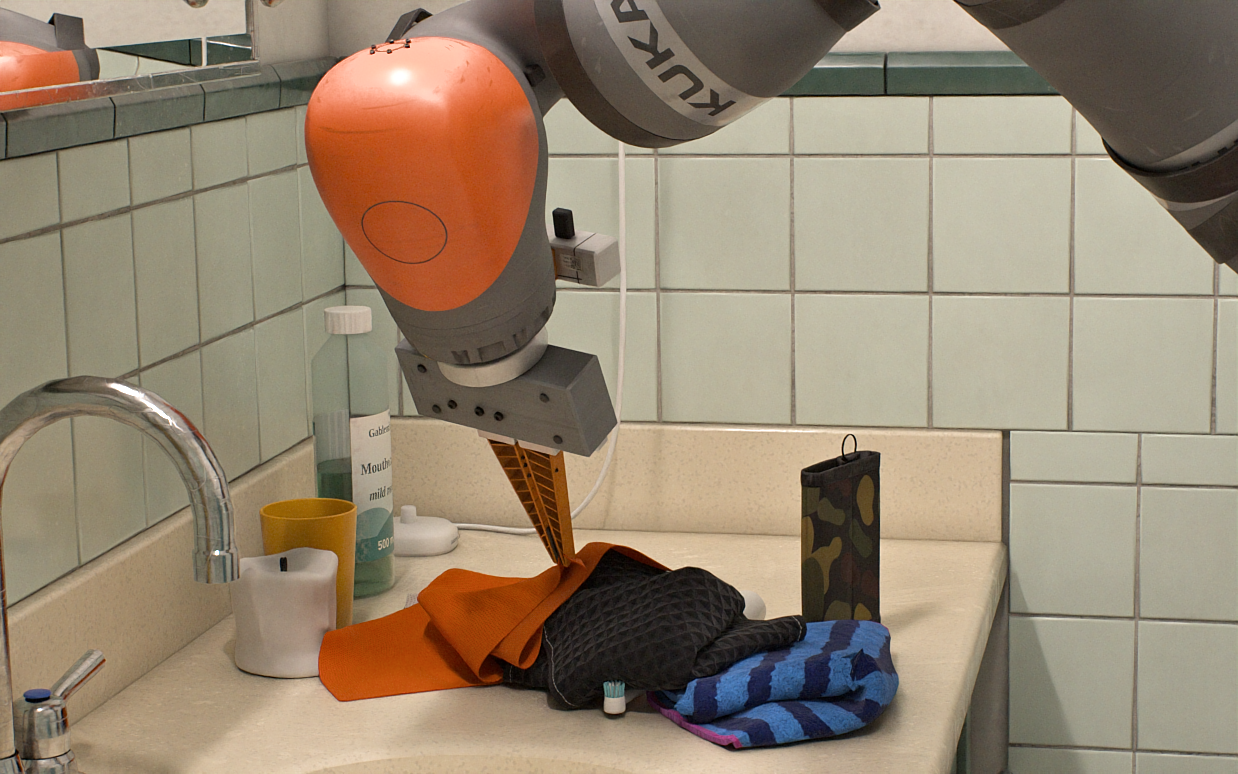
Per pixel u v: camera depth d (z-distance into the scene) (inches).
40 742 56.35
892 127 80.06
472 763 61.20
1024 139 79.26
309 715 63.96
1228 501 79.84
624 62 52.18
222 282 73.97
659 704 63.74
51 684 62.15
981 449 80.74
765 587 75.98
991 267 80.15
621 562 66.66
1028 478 81.04
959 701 64.83
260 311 77.06
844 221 80.87
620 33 51.95
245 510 74.87
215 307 73.46
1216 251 51.62
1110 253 79.30
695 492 82.95
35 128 61.28
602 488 83.59
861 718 61.06
